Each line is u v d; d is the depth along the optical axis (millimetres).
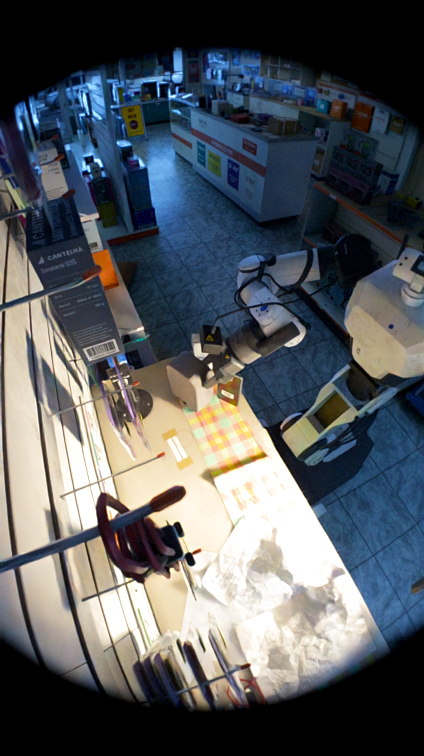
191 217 3380
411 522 1451
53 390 545
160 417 893
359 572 1328
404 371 665
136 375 986
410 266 551
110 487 697
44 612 230
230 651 556
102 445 832
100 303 280
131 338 1499
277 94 4336
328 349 2166
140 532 126
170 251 2950
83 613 297
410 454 1677
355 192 1634
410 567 1319
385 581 1293
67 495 418
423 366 629
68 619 265
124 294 1088
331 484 1431
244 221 3311
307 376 2024
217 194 3770
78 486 485
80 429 646
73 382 748
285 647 552
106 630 339
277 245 3002
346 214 2006
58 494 378
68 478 451
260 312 636
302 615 585
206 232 3165
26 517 277
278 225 3257
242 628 579
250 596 621
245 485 771
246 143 2779
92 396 963
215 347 665
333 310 2211
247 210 3262
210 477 786
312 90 3722
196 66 5955
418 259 530
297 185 2950
